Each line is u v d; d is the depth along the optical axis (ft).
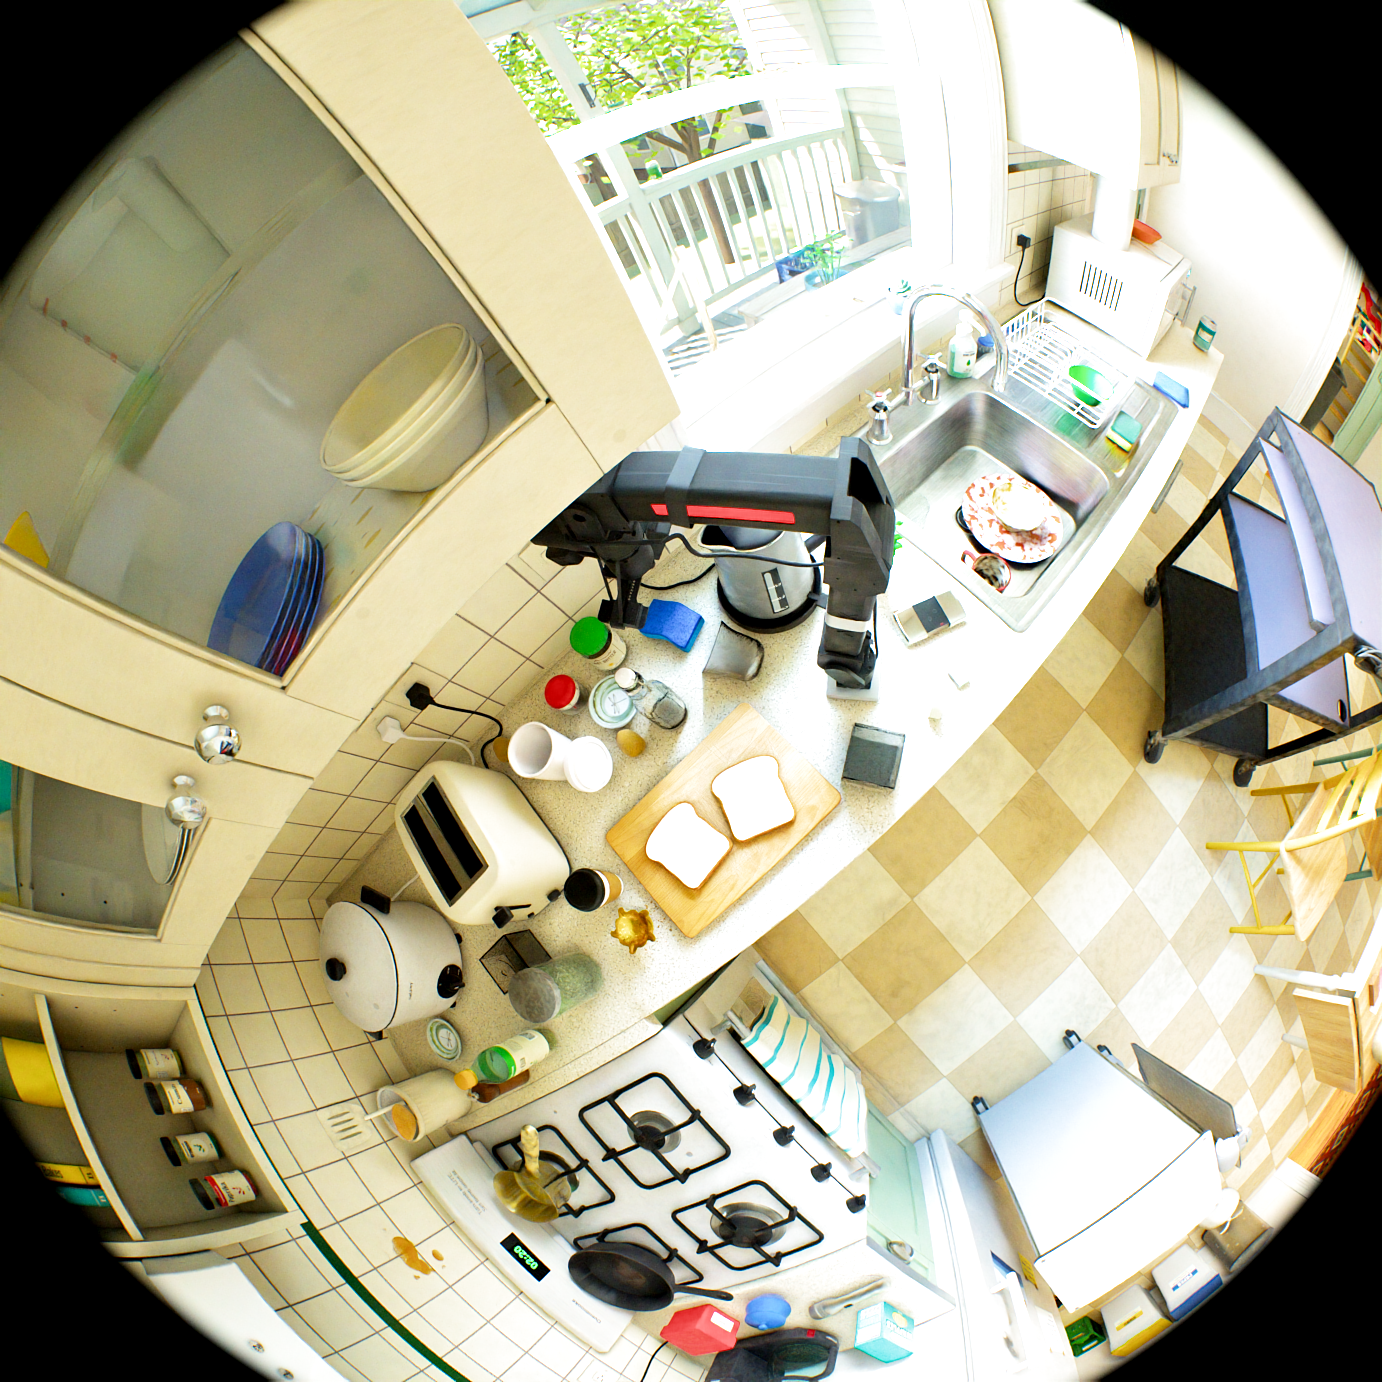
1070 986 3.700
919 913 4.540
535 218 0.502
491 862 2.125
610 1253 1.726
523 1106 2.365
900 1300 1.157
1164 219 2.221
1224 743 3.236
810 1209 1.713
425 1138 2.147
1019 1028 3.757
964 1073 3.788
